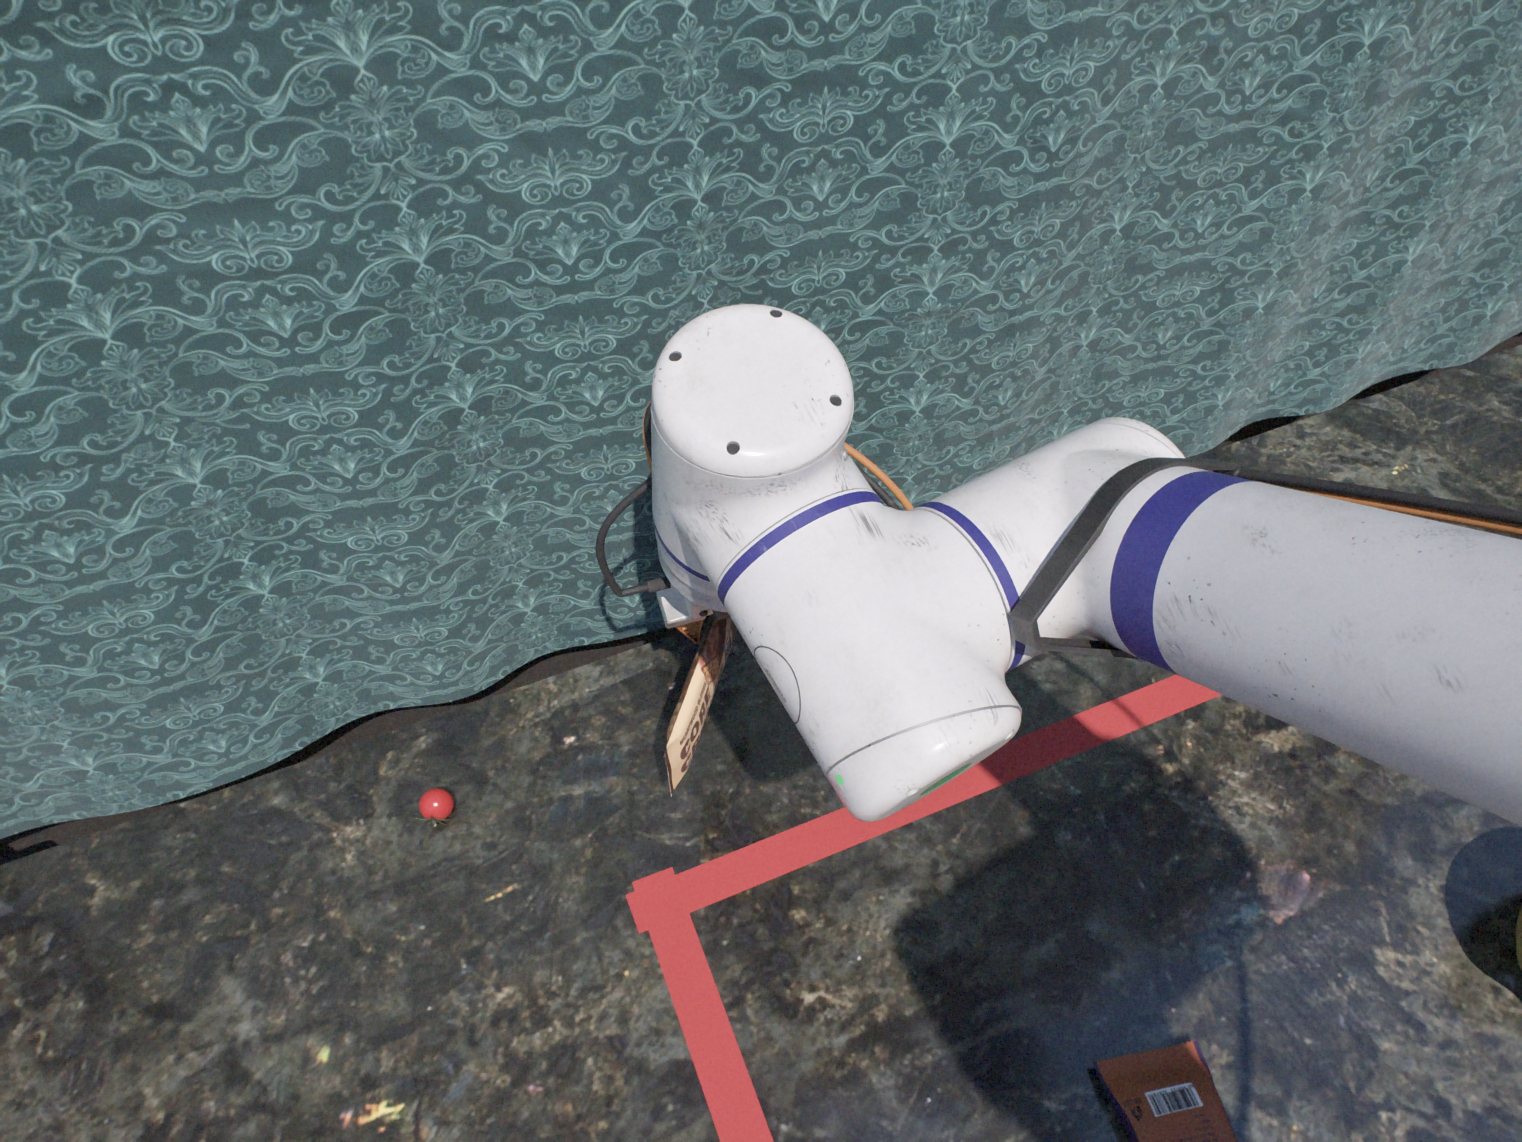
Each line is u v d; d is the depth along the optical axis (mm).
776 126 668
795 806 871
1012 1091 732
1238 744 900
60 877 842
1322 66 803
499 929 810
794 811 868
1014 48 684
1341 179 896
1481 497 1074
